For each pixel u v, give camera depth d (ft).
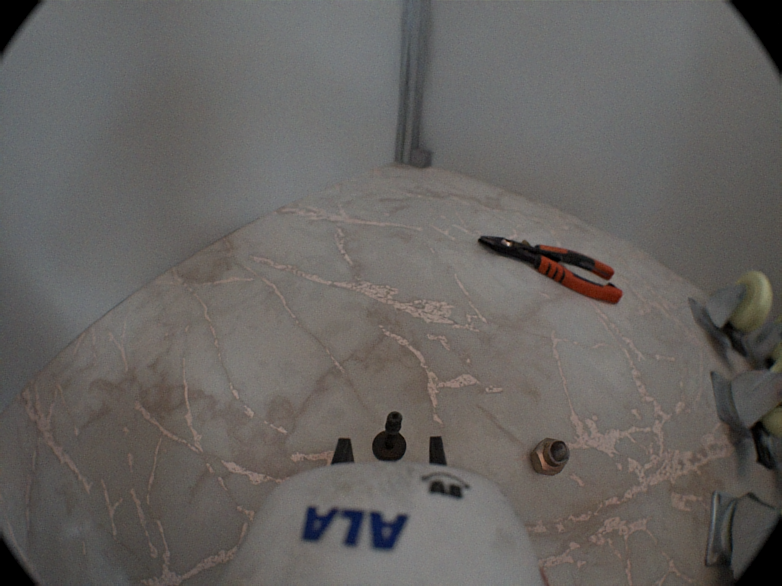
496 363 0.555
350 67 0.938
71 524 0.173
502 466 0.394
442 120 1.319
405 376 0.530
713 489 0.231
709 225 0.680
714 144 0.495
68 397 0.372
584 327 0.632
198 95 0.561
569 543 0.272
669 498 0.270
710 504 0.209
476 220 1.027
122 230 0.559
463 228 0.971
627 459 0.363
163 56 0.404
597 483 0.342
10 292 0.273
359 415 0.467
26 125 0.179
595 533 0.273
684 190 0.714
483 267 0.801
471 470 0.392
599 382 0.506
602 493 0.326
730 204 0.550
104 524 0.214
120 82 0.352
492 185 1.361
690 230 0.769
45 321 0.396
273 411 0.458
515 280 0.764
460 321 0.641
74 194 0.389
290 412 0.461
